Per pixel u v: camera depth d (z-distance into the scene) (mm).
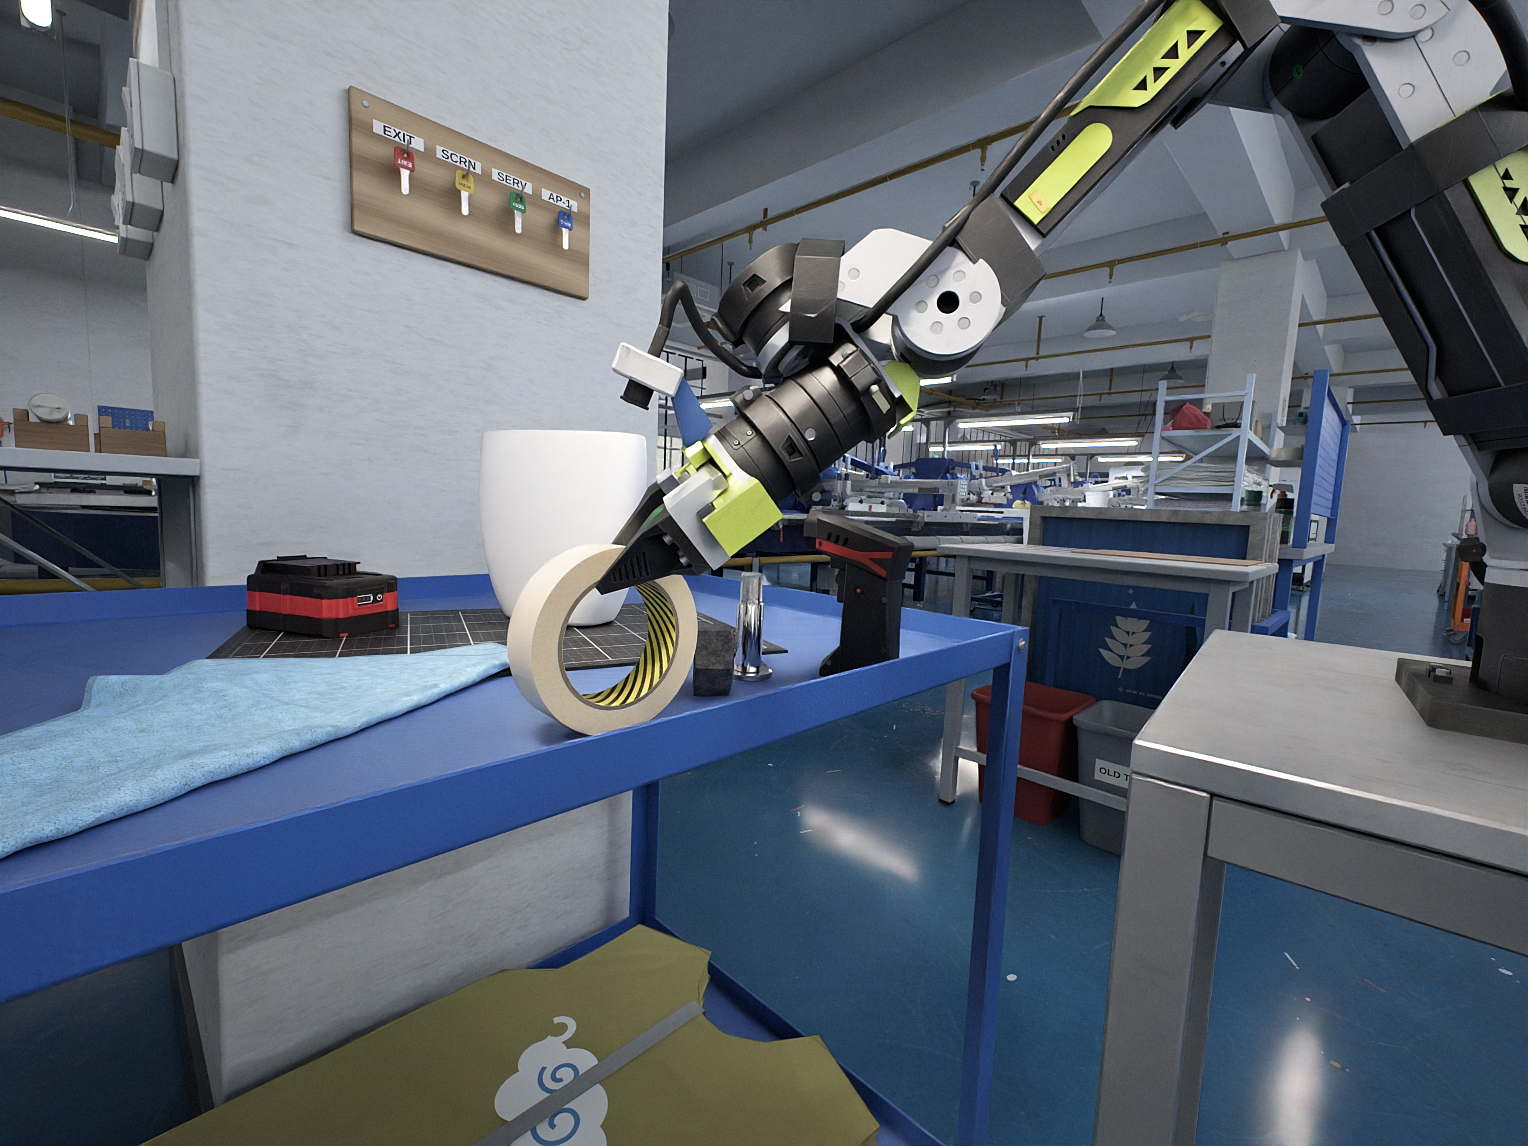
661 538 349
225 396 712
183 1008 995
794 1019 1174
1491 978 1379
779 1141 698
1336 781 263
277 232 730
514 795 279
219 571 724
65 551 2336
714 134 5677
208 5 674
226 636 586
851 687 451
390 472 835
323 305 767
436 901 933
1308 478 2293
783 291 365
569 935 1099
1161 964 299
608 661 545
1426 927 1544
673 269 9032
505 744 364
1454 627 5505
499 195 885
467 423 896
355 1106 717
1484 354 340
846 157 4864
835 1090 762
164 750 319
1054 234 391
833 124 4842
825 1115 730
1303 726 334
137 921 197
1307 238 6154
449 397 876
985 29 4020
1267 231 5604
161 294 912
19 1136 915
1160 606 2146
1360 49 317
